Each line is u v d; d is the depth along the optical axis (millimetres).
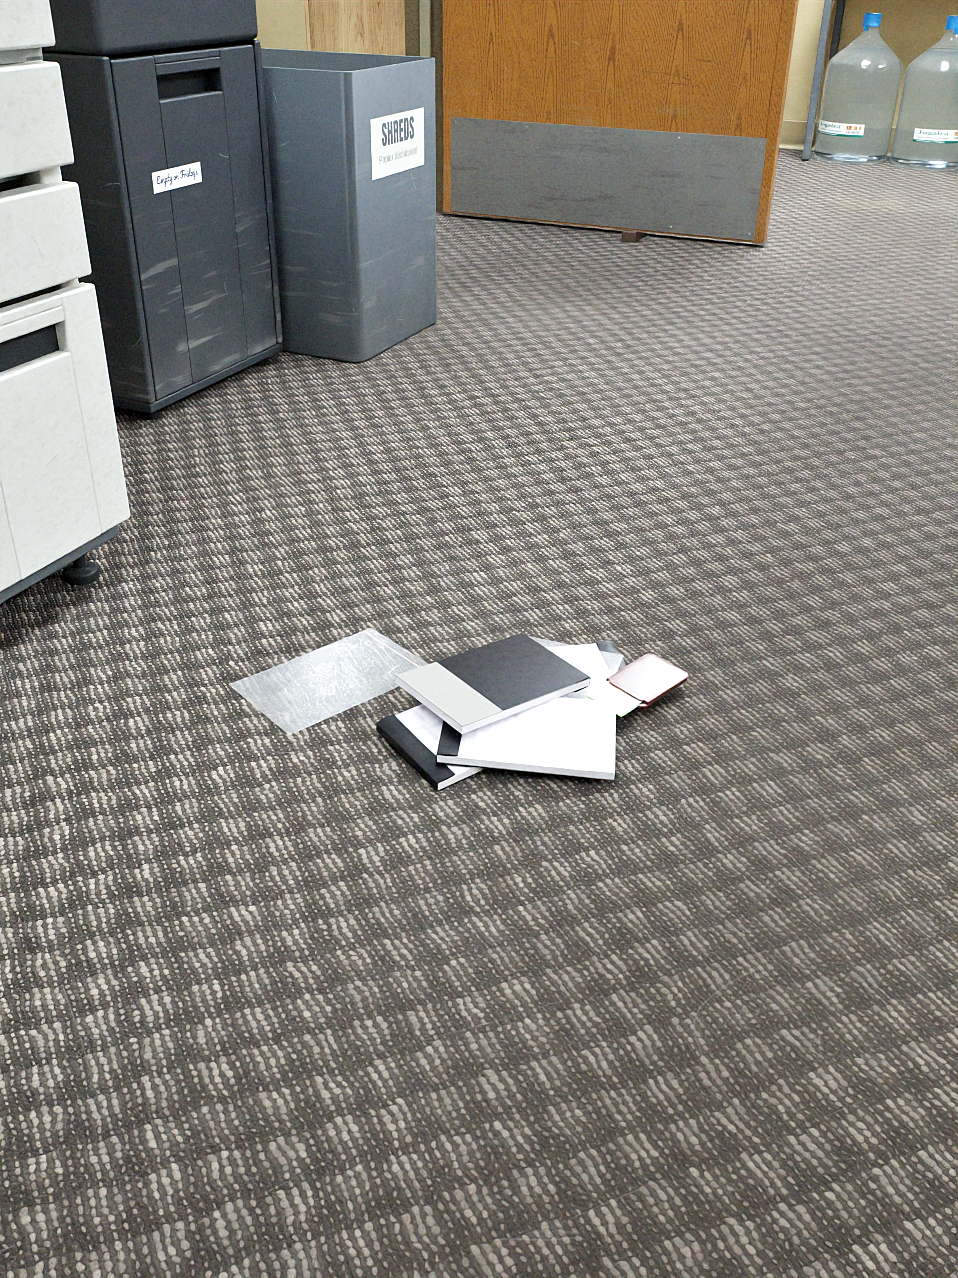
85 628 1363
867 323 2492
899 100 4367
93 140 1717
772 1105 814
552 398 2063
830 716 1224
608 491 1718
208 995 893
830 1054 852
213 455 1821
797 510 1667
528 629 1372
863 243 3156
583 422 1962
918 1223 740
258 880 1002
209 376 2036
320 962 923
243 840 1046
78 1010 879
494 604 1422
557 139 3169
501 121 3206
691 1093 822
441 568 1502
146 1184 757
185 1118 800
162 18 1732
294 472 1766
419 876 1009
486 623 1383
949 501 1700
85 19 1629
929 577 1495
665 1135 792
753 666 1307
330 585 1460
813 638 1361
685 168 3073
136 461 1797
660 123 3046
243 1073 832
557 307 2575
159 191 1813
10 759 1145
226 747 1166
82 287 1280
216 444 1860
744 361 2257
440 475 1762
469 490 1715
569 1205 748
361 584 1463
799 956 934
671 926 961
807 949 940
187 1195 751
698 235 3141
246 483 1729
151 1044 853
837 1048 856
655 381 2149
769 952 937
